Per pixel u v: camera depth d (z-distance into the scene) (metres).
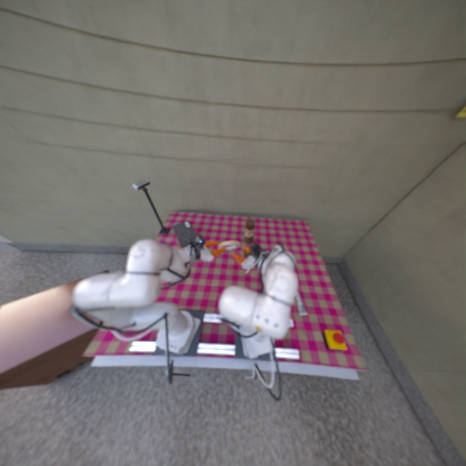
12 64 0.822
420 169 1.120
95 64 0.792
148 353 0.685
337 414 1.155
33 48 0.782
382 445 1.098
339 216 1.433
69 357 1.105
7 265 1.781
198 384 1.199
